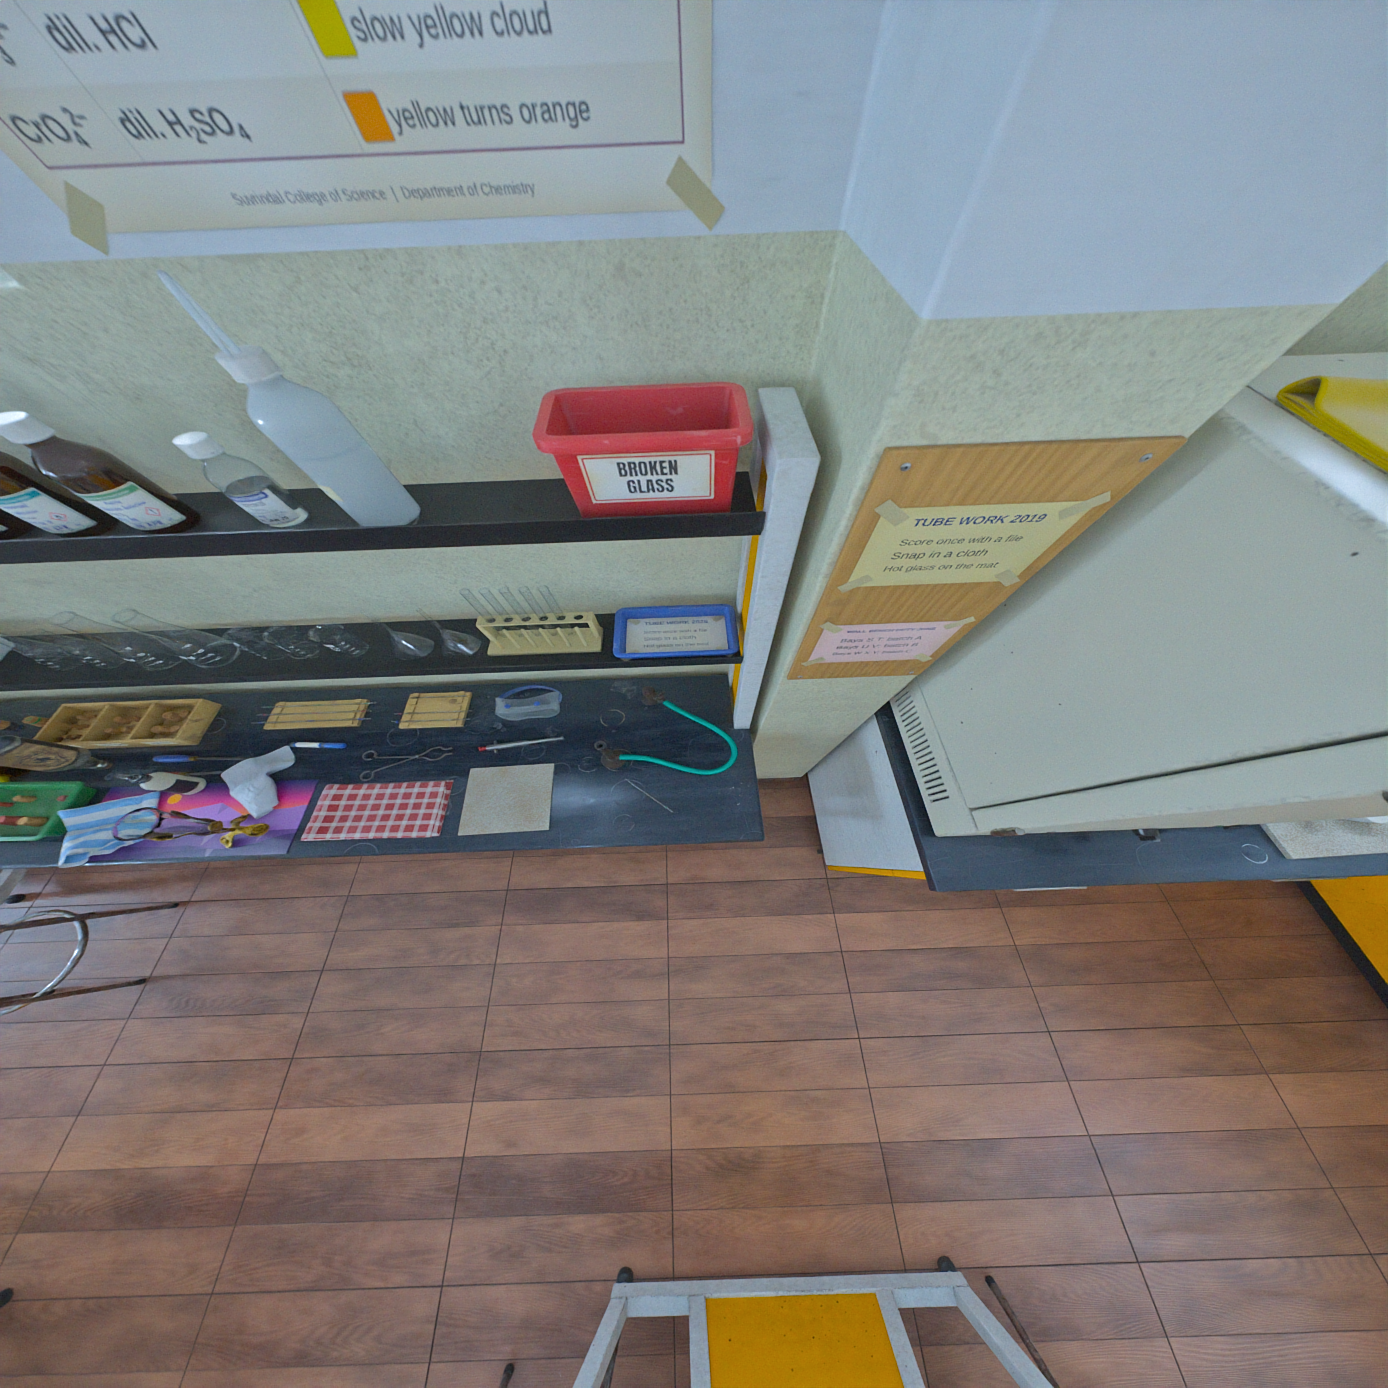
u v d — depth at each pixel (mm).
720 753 1036
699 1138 1239
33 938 1551
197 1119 1285
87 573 718
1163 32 165
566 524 452
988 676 640
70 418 477
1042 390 293
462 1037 1374
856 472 361
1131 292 242
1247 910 1514
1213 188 205
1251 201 209
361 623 845
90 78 275
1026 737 573
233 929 1552
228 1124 1277
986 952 1465
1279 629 318
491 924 1543
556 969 1466
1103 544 449
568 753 1045
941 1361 1028
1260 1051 1313
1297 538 306
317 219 337
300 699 1145
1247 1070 1291
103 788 1023
